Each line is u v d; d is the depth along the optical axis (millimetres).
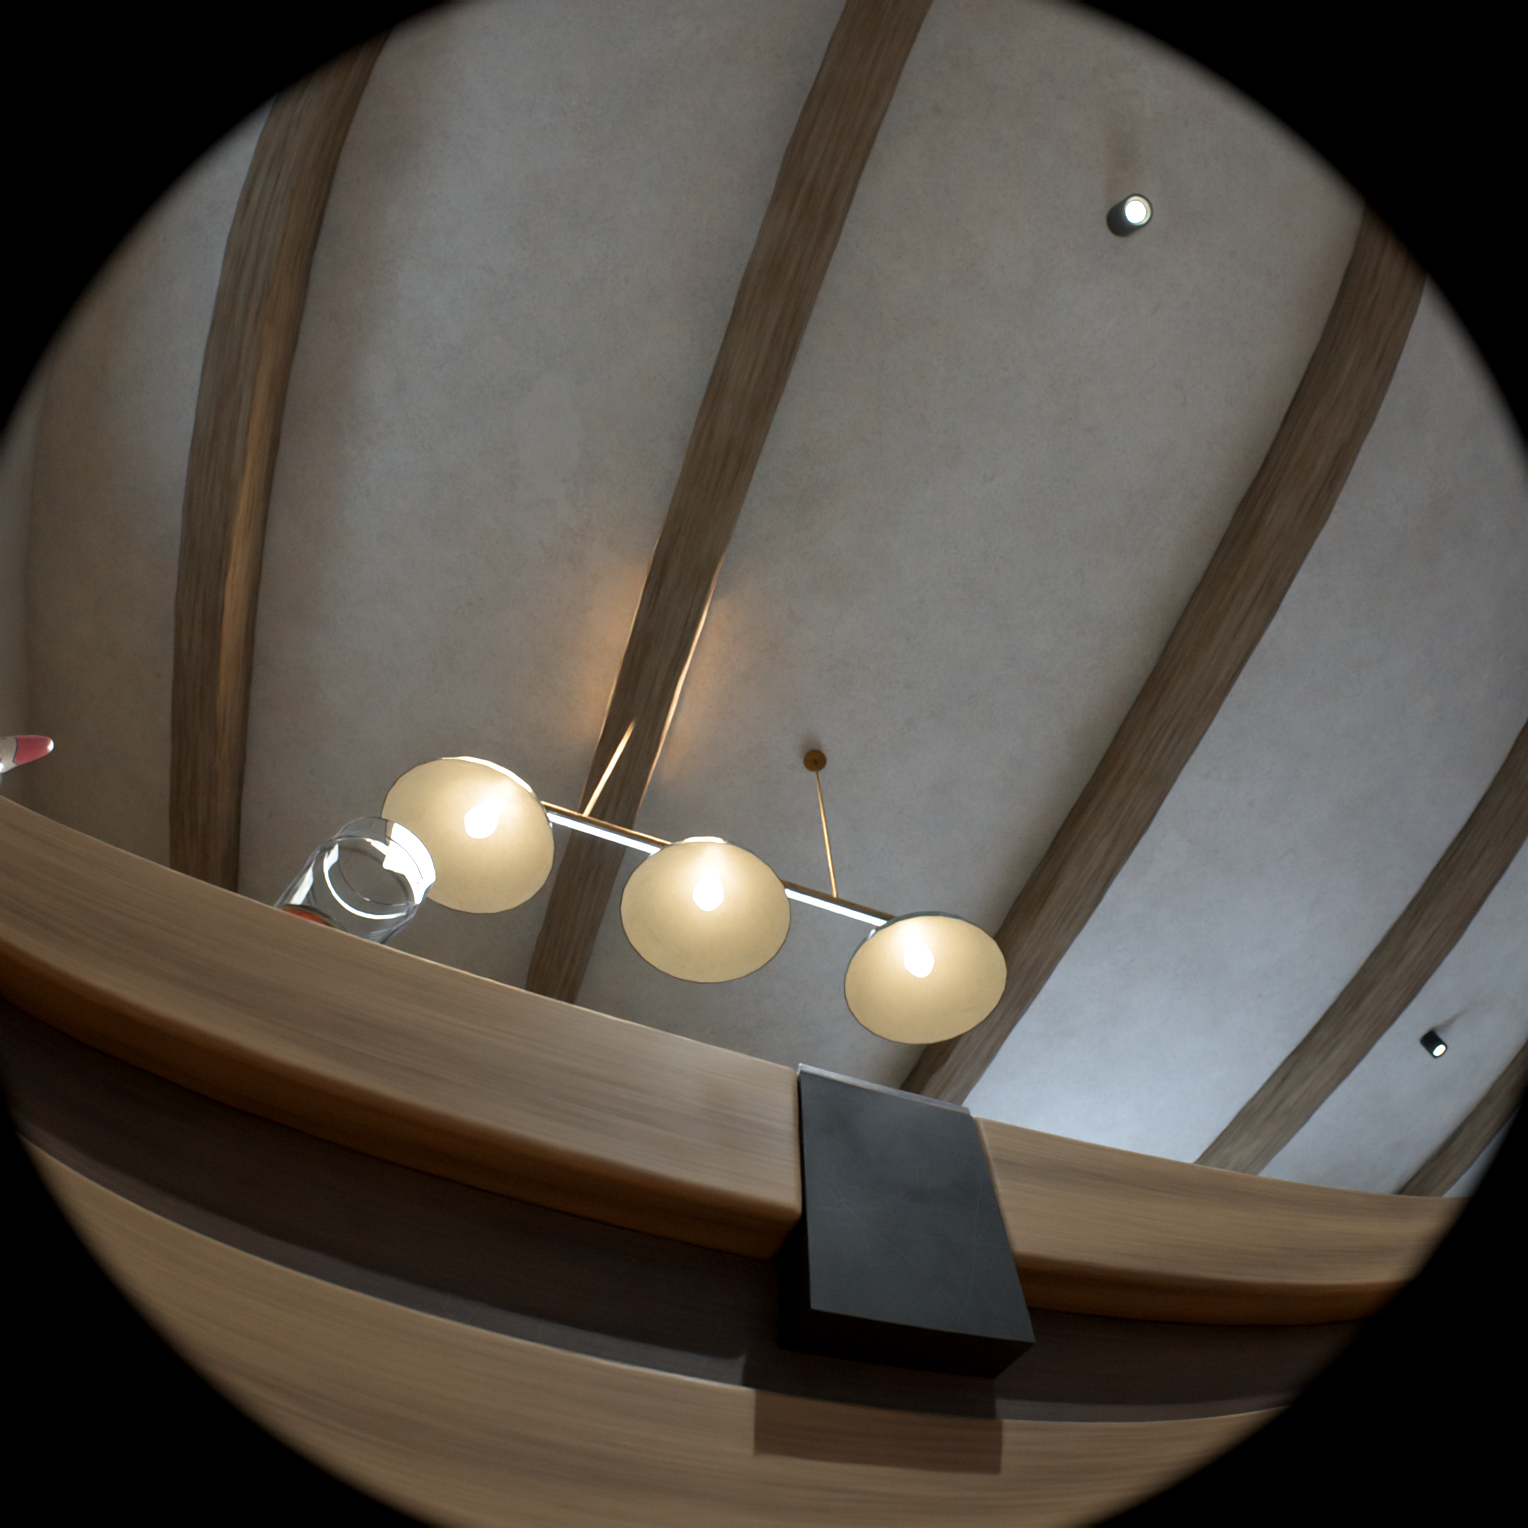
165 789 2500
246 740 2418
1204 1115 3110
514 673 2315
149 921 303
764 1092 356
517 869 1452
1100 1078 3003
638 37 1610
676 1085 341
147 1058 273
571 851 2379
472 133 1705
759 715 2363
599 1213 300
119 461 2032
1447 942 2514
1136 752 2220
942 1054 2757
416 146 1713
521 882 1437
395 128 1689
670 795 2483
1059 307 1874
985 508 2098
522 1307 257
